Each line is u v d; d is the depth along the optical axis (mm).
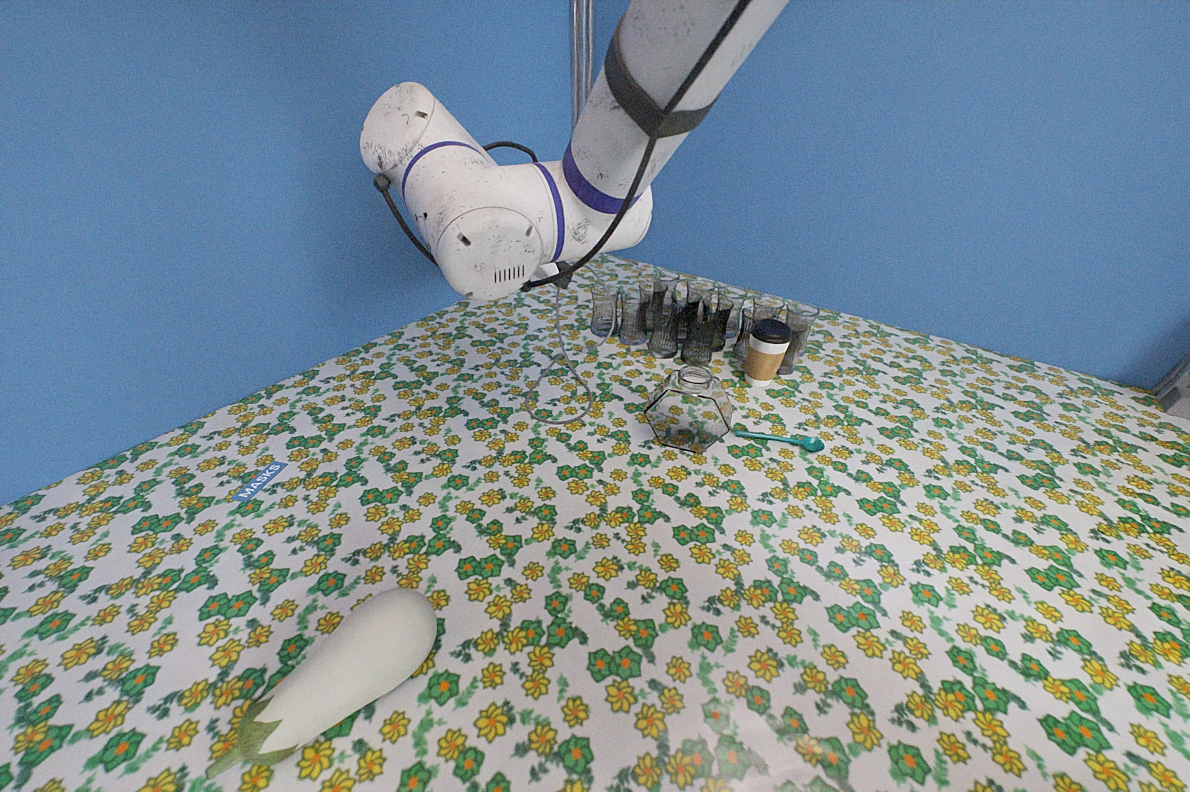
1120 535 544
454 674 406
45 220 490
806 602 467
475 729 373
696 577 487
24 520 527
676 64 296
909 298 927
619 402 733
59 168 485
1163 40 608
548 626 442
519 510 554
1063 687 408
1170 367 765
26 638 423
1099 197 712
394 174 448
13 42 434
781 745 369
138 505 548
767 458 636
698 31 275
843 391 771
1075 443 676
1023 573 500
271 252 678
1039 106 699
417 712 382
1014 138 731
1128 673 419
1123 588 488
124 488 568
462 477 595
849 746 369
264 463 608
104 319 556
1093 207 721
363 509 550
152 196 551
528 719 380
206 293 631
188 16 522
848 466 627
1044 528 550
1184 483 615
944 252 857
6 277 482
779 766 358
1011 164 748
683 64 295
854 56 787
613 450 643
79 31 463
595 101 359
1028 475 621
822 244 967
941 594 478
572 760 358
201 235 603
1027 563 510
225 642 424
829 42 796
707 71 298
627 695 395
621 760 359
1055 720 387
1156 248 706
